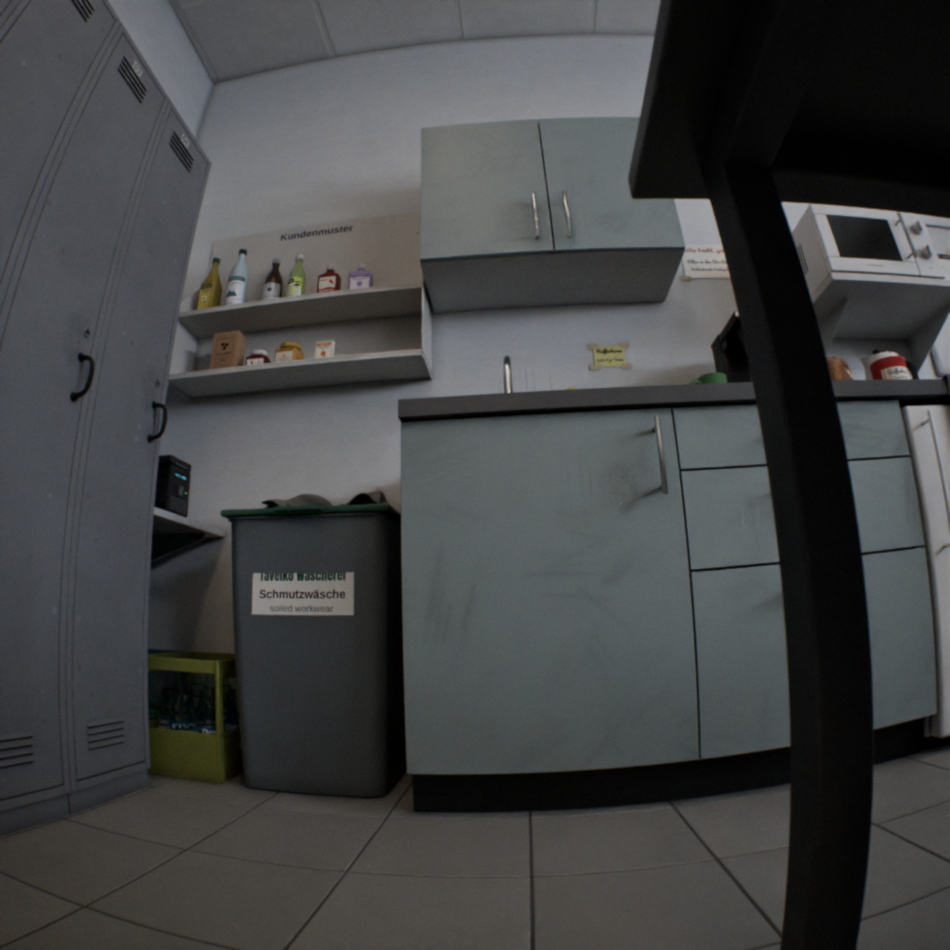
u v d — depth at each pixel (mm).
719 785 1113
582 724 1115
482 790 1159
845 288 1553
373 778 1264
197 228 2246
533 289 1889
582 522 1221
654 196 409
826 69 273
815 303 1652
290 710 1312
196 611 1829
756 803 1010
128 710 1161
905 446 1193
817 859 225
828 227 1566
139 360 1322
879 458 1206
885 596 1113
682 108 322
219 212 2256
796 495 275
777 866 705
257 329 2055
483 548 1225
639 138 364
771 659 1110
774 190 321
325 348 1915
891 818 761
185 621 1823
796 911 230
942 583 1101
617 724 1108
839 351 1869
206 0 2022
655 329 1945
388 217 2147
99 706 1062
